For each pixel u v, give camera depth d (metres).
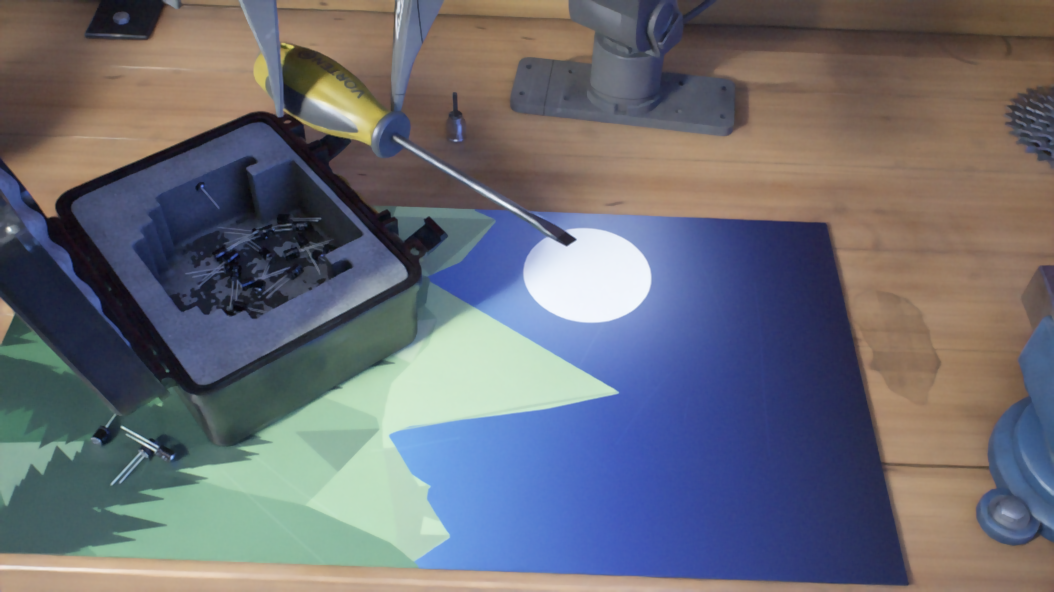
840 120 0.949
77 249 0.713
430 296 0.793
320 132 0.918
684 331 0.777
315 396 0.723
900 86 0.984
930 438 0.724
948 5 1.016
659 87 0.939
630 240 0.837
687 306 0.793
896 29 1.038
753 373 0.753
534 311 0.786
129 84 0.955
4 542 0.650
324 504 0.674
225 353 0.667
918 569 0.659
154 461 0.691
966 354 0.774
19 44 0.989
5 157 0.886
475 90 0.963
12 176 0.713
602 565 0.651
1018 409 0.722
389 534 0.661
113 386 0.590
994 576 0.657
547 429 0.717
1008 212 0.875
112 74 0.963
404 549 0.655
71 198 0.753
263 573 0.645
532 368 0.750
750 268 0.821
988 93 0.981
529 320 0.780
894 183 0.895
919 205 0.878
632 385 0.743
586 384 0.742
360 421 0.717
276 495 0.677
